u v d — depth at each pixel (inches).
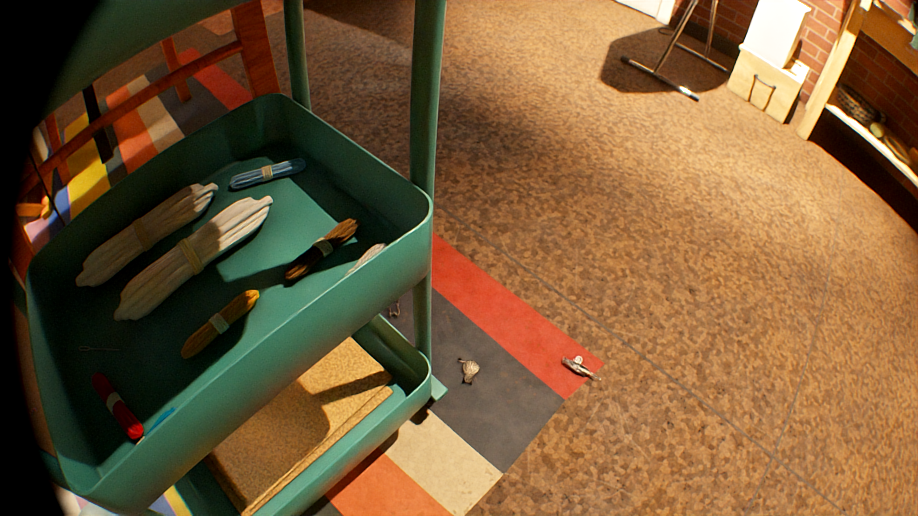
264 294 14.95
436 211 40.91
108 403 10.43
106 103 49.45
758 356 35.88
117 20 3.48
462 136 48.54
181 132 44.81
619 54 71.34
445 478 26.91
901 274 48.56
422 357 23.94
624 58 68.39
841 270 45.57
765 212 49.24
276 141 20.22
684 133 57.00
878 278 46.46
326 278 15.79
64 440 7.87
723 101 67.57
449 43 64.43
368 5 74.59
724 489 28.14
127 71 56.80
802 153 62.71
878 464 29.59
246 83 52.72
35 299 10.27
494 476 27.44
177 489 16.50
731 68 80.90
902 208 62.52
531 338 34.19
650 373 33.62
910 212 62.84
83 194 36.44
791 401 33.34
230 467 20.17
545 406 30.96
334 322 13.25
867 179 64.84
